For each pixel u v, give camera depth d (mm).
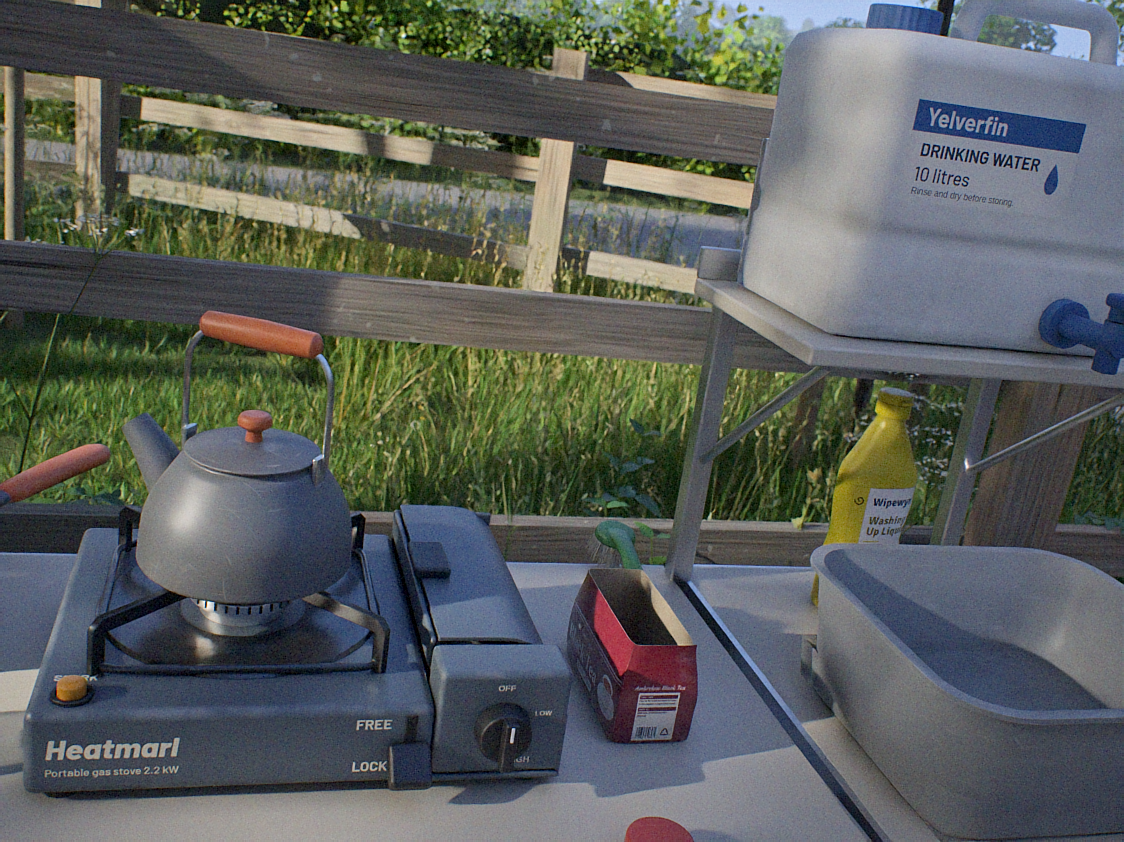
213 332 767
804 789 820
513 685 746
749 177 11665
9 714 773
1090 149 888
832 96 892
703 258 1062
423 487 2599
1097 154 891
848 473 1069
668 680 835
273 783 726
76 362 3794
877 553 976
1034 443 1079
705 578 1143
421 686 757
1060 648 1014
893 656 822
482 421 3300
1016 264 907
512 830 731
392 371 3669
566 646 970
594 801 772
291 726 714
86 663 713
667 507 2963
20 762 727
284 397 3716
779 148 976
